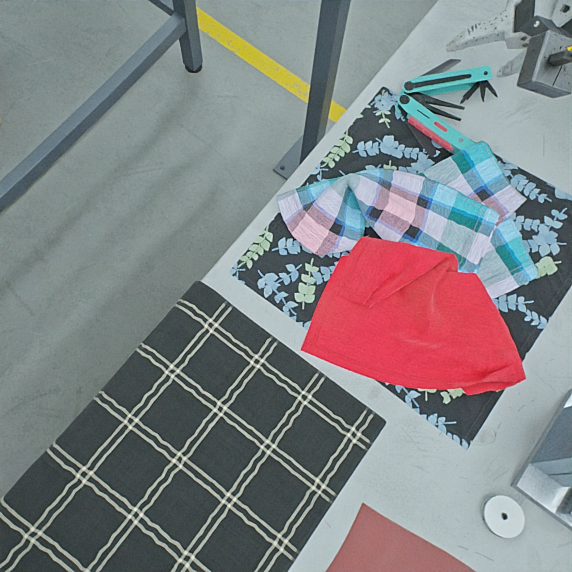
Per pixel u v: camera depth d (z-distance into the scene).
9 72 1.745
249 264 0.694
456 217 0.708
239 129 1.729
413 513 0.620
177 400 0.641
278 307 0.679
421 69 0.786
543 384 0.667
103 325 1.536
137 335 1.532
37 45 1.776
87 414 0.631
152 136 1.708
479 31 0.643
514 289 0.699
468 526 0.619
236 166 1.693
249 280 0.688
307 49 1.821
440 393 0.658
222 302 0.673
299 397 0.649
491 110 0.771
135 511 0.608
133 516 0.606
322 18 1.191
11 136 1.686
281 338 0.669
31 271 1.571
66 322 1.534
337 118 1.754
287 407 0.645
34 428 1.454
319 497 0.619
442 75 0.766
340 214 0.687
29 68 1.753
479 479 0.633
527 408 0.658
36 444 1.443
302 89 1.778
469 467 0.636
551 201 0.735
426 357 0.658
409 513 0.620
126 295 1.563
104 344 1.521
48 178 1.653
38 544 0.595
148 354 0.649
